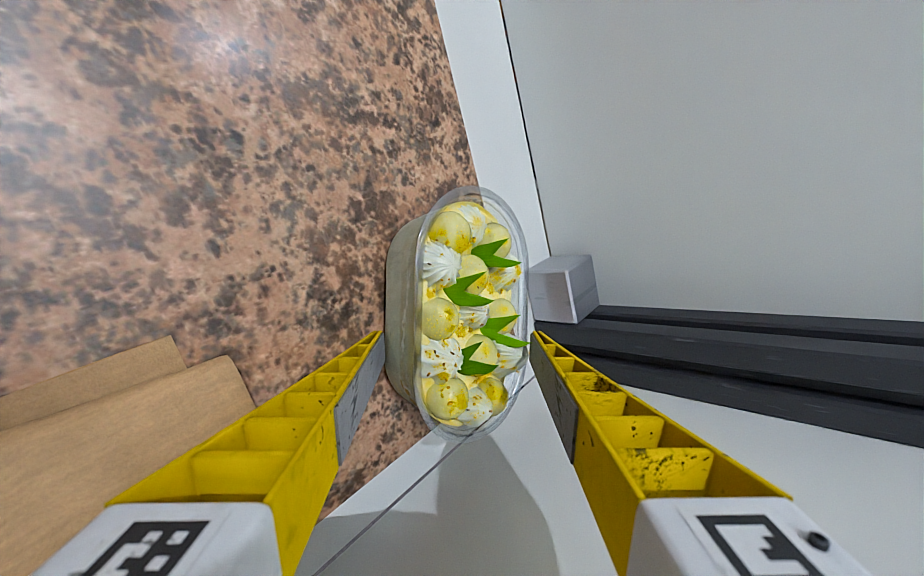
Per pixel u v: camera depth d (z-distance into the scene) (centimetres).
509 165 25.0
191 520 6.6
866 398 16.0
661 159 20.9
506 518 16.7
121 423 10.5
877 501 13.4
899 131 14.7
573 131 23.8
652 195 21.9
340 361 14.0
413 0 19.2
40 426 9.8
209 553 6.0
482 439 22.3
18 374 10.4
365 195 17.6
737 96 17.7
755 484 7.8
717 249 20.6
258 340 14.6
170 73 12.5
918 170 14.7
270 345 14.9
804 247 18.0
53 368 10.9
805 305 18.9
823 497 14.1
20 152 10.3
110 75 11.5
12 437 9.5
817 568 5.8
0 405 10.1
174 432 11.3
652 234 22.8
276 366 15.1
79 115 11.1
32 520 9.2
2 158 10.1
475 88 22.6
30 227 10.5
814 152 16.6
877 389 15.8
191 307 13.1
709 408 19.9
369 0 17.5
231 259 13.9
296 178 15.5
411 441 19.9
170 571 5.7
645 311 24.1
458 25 21.5
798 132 16.7
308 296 15.9
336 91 16.5
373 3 17.7
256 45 14.3
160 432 11.0
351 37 17.0
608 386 12.3
